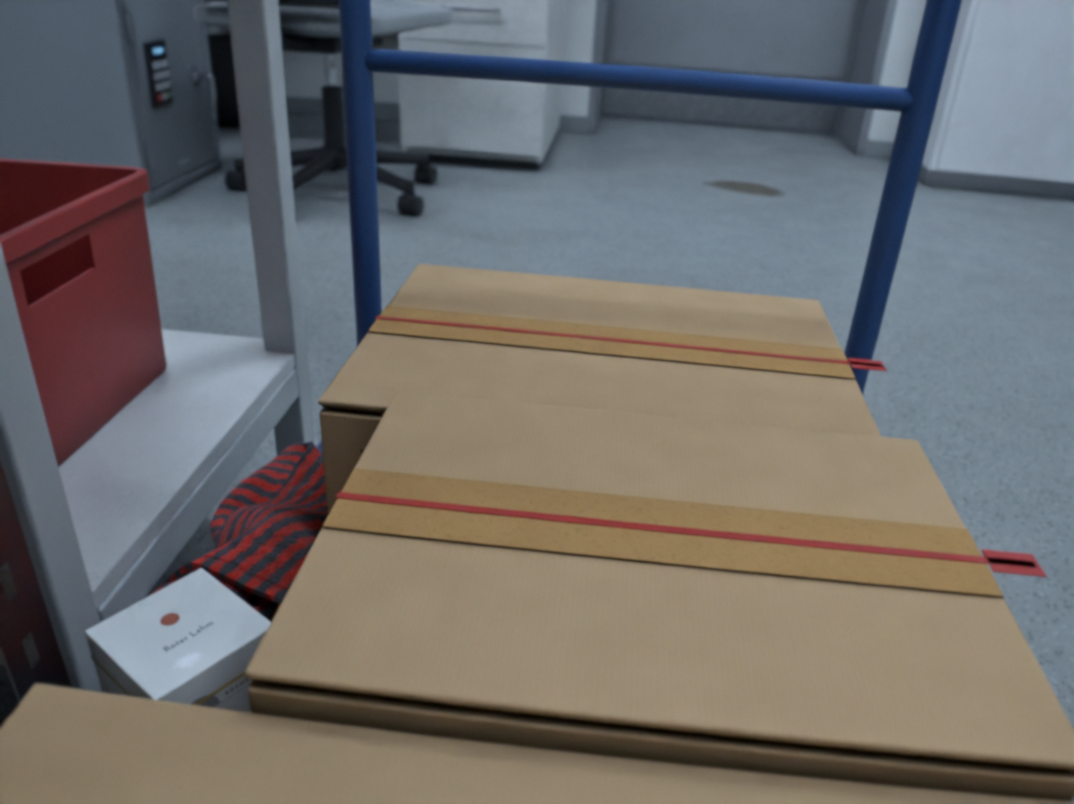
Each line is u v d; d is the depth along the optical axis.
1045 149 2.521
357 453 0.524
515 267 1.778
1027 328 1.638
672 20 3.179
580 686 0.304
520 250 1.876
